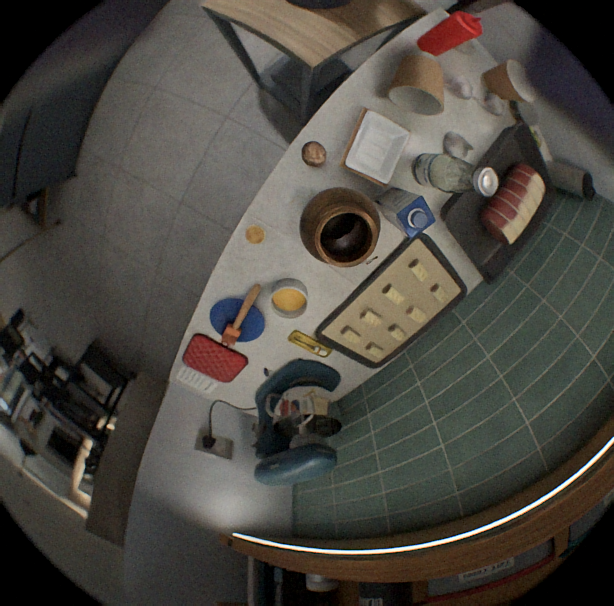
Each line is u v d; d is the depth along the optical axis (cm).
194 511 44.3
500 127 27.3
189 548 32.2
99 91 53.6
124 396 262.6
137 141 89.9
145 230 126.3
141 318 170.9
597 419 10.0
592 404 12.7
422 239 45.0
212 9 14.1
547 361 26.8
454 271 48.1
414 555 11.9
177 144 96.9
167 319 171.9
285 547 26.9
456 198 36.1
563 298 27.1
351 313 56.3
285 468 45.9
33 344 208.4
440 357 53.5
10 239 93.6
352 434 65.1
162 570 19.8
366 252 35.1
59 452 299.7
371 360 67.8
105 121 73.6
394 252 47.3
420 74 19.3
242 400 80.7
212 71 72.0
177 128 90.9
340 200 33.0
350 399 75.3
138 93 69.2
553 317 28.6
